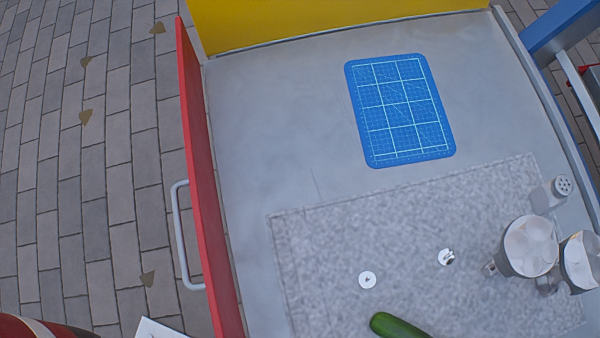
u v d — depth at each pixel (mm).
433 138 782
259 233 724
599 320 633
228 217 736
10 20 1687
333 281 686
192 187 588
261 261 706
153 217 1270
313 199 746
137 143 1372
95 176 1329
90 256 1222
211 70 858
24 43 1606
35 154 1372
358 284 683
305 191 752
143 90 1456
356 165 768
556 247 520
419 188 744
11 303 1151
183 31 720
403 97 818
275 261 701
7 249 1227
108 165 1344
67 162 1354
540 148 773
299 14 820
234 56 870
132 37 1562
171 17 1591
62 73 1513
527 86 830
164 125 1395
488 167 756
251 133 798
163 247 1233
